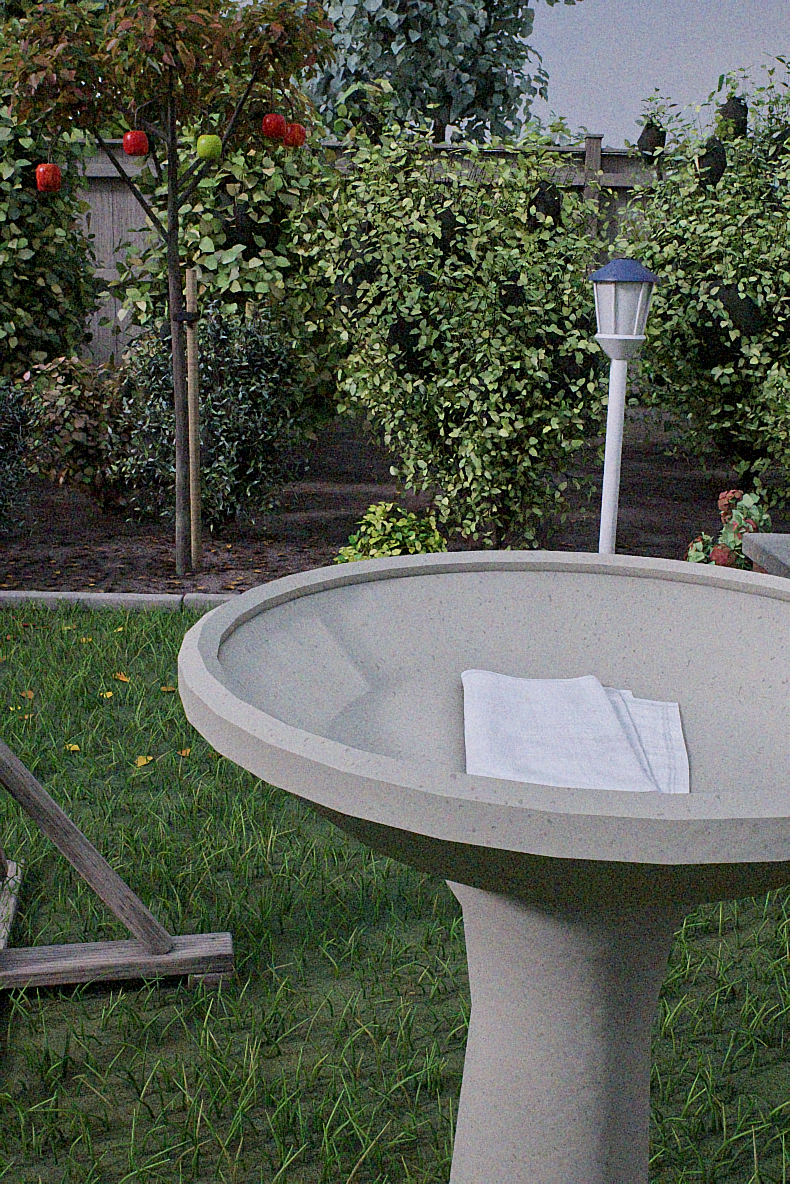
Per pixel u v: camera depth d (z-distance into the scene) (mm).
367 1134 1187
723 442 5415
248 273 4742
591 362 3485
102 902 1685
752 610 848
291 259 5073
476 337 3550
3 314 4950
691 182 4904
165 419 3813
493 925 686
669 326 4750
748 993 1491
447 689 807
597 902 550
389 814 496
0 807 1974
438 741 713
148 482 3952
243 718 556
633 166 7000
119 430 4271
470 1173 758
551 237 4173
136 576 3506
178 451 3446
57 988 1470
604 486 3415
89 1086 1233
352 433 7273
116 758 2211
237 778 2056
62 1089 1263
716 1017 1439
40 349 5083
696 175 4885
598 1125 715
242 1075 1314
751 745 716
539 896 554
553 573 914
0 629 2886
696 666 839
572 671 850
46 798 1398
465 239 4155
